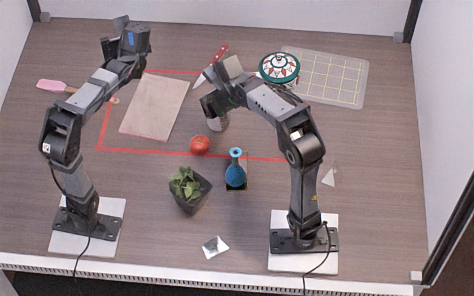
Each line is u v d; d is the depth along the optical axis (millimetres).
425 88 2078
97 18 2421
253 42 2353
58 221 1919
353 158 2073
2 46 2156
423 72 2120
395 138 2117
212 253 1886
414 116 2167
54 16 2428
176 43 2351
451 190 1698
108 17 2413
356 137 2119
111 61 1726
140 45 1760
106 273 1855
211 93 1907
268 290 1857
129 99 2206
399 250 1891
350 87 2233
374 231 1927
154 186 2013
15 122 2151
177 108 2178
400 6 2258
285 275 1848
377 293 1820
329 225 1926
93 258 1876
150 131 2125
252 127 2140
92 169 2048
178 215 1957
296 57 2310
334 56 2313
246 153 2083
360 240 1910
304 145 1586
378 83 2247
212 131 2131
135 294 2328
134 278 1875
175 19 2397
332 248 1873
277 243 1882
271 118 1637
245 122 2152
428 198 1942
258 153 2083
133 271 1857
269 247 1887
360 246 1899
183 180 1932
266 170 2047
